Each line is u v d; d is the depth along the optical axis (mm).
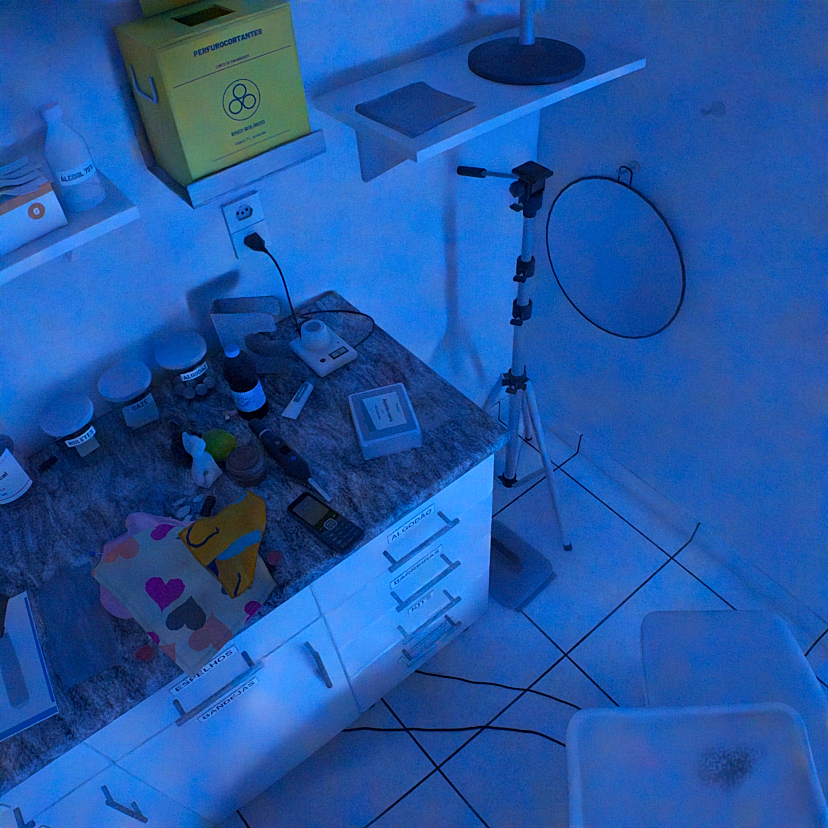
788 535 1684
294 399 1271
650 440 1934
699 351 1614
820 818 715
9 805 927
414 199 1518
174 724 1091
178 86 883
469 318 1918
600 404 2031
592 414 2089
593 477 2183
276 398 1300
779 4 1042
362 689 1528
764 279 1364
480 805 1581
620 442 2051
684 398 1738
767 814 739
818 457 1483
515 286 1972
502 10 1354
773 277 1344
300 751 1513
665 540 2017
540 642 1839
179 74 873
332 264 1475
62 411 1167
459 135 1086
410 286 1679
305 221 1364
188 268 1256
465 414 1243
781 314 1375
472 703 1744
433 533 1292
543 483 2180
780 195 1232
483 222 1715
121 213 920
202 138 951
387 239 1537
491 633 1864
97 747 987
